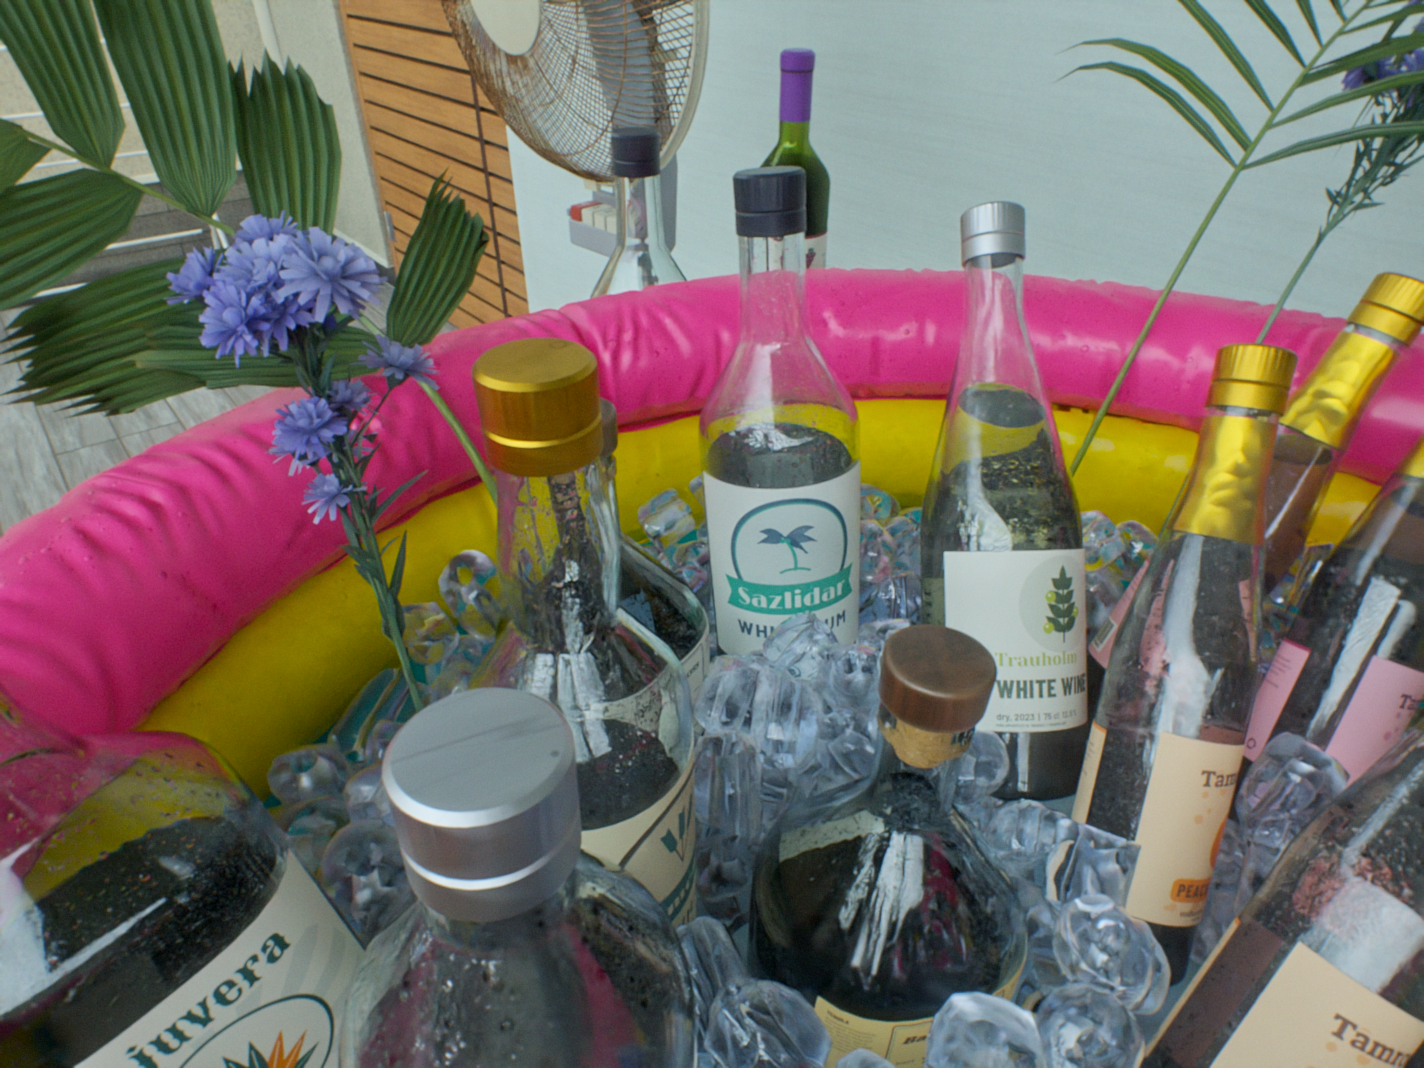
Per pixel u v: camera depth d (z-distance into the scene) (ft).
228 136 1.270
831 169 4.691
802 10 4.463
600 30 3.190
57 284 10.633
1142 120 3.393
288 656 1.312
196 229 11.278
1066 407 1.832
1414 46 1.467
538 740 0.506
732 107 5.102
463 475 1.525
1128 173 3.505
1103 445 1.789
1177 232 3.441
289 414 0.908
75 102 1.162
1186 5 1.698
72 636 0.969
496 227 8.180
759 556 1.447
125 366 1.258
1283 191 3.113
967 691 0.869
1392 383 1.481
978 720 0.903
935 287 1.755
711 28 5.005
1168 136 3.341
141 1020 0.660
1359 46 2.808
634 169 1.922
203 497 1.156
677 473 1.803
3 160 1.129
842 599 1.521
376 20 8.710
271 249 0.819
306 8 9.703
